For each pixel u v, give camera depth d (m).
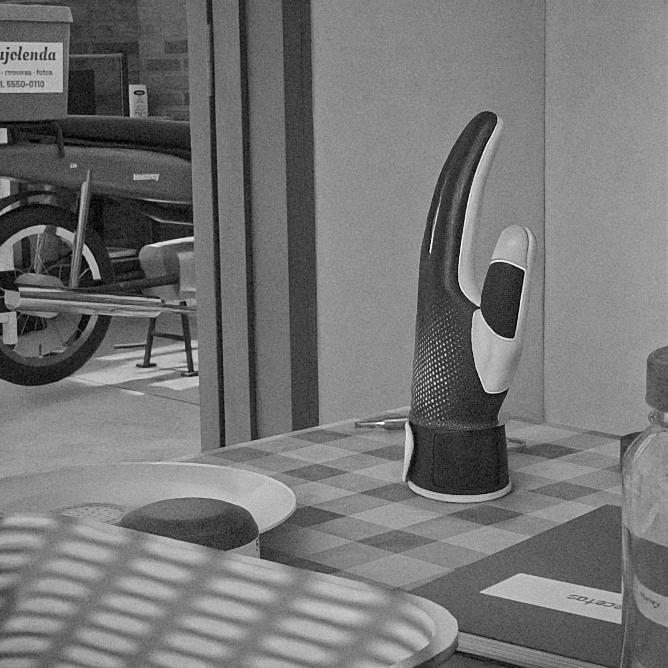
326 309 2.484
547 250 2.814
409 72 2.550
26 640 0.633
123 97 6.899
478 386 0.925
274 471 1.028
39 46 4.730
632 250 2.685
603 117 2.693
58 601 0.630
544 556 0.804
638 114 2.642
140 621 0.604
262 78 2.404
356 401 2.548
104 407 4.876
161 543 0.601
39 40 4.727
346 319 2.514
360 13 2.466
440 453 0.945
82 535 0.626
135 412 4.799
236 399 2.542
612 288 2.724
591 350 2.772
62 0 6.964
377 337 2.564
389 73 2.520
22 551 0.638
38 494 0.921
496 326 0.896
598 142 2.707
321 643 0.552
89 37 7.074
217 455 1.072
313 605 0.555
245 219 2.456
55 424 4.660
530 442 1.091
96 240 5.136
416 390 0.966
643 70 2.625
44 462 4.220
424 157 2.593
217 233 2.538
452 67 2.614
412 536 0.883
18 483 0.934
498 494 0.953
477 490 0.946
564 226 2.781
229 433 2.566
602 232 2.724
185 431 4.541
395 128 2.542
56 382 5.271
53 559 0.633
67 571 0.629
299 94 2.393
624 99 2.658
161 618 0.597
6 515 0.642
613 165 2.691
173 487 0.936
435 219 0.961
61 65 4.790
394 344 2.592
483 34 2.655
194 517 0.700
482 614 0.722
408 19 2.536
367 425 1.126
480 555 0.847
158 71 7.182
